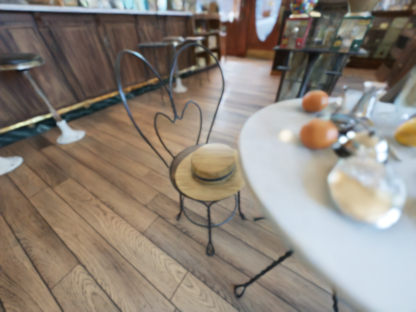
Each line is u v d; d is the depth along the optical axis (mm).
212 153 640
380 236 189
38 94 1416
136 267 803
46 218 1014
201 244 881
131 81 2532
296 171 272
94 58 2023
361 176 220
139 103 2444
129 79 2488
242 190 1157
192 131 1793
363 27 963
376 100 739
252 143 337
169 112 2183
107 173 1310
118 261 824
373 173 222
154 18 2495
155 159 1435
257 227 948
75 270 797
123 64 2340
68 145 1623
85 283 756
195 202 1087
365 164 232
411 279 158
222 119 2002
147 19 2410
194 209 1046
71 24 1756
